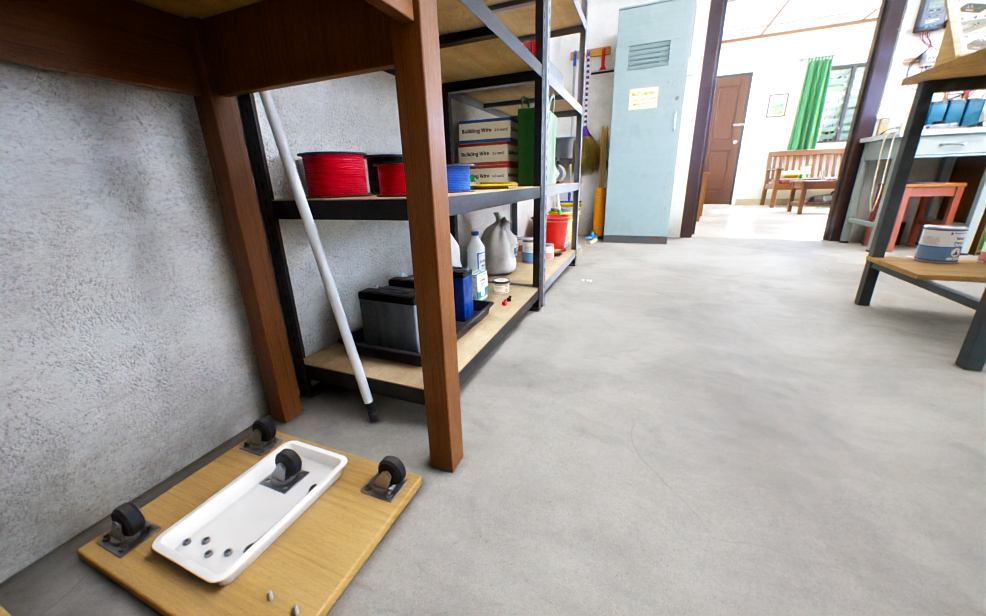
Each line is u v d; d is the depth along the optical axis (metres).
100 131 0.597
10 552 0.549
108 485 0.647
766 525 0.594
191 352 0.750
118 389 0.648
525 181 1.571
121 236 0.633
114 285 0.630
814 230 3.505
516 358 1.178
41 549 0.578
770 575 0.521
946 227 1.352
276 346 0.845
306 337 1.013
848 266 2.164
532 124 1.494
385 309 0.963
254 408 0.889
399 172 0.769
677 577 0.522
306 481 0.680
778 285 1.846
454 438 0.712
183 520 0.577
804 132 5.907
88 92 0.580
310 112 0.958
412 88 0.523
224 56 0.653
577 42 3.207
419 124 0.534
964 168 2.461
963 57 1.093
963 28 1.172
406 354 0.915
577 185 2.204
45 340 0.562
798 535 0.576
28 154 0.530
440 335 0.632
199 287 0.753
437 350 0.644
